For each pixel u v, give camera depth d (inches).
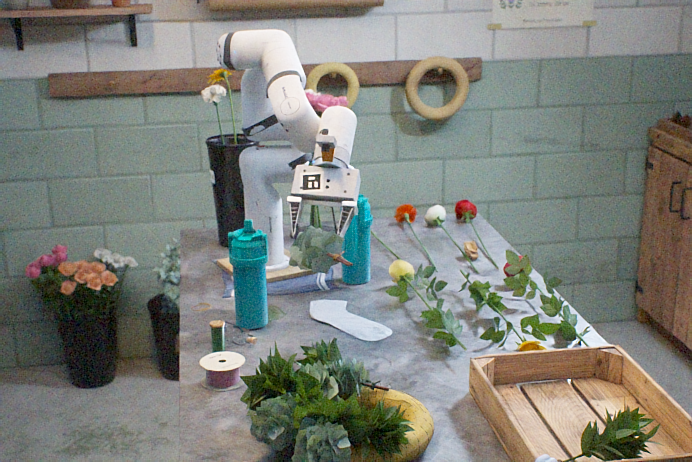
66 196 157.28
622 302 178.01
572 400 74.16
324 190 79.61
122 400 153.13
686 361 163.07
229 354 79.53
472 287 92.67
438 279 99.88
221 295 96.64
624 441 63.16
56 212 157.83
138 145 156.55
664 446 67.63
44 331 163.62
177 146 157.52
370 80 157.83
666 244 163.90
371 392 72.85
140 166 157.61
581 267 174.68
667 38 164.16
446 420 72.26
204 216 161.70
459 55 159.77
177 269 152.76
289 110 81.48
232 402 75.45
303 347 75.09
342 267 99.08
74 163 155.90
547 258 173.17
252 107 96.49
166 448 139.15
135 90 152.86
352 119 82.64
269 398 71.36
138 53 152.26
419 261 105.09
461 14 157.81
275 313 92.08
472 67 159.65
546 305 88.34
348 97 155.62
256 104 96.33
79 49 150.77
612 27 162.16
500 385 76.67
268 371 70.65
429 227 116.30
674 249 161.06
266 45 88.26
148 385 157.87
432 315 86.58
